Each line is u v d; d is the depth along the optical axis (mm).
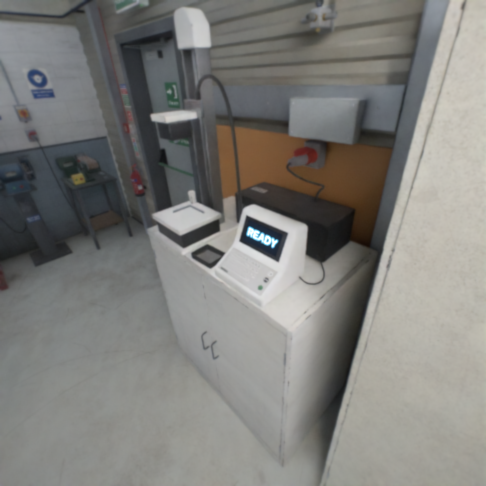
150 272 2821
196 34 1000
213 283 1120
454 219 475
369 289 1343
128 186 3607
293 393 1069
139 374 1851
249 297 958
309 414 1374
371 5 977
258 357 1084
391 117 986
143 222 3445
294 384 1038
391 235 569
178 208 1384
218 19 1484
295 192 1344
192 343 1684
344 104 1032
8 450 1495
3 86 2637
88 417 1626
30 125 2874
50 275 2844
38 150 2992
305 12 1156
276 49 1318
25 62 2684
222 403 1665
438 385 626
